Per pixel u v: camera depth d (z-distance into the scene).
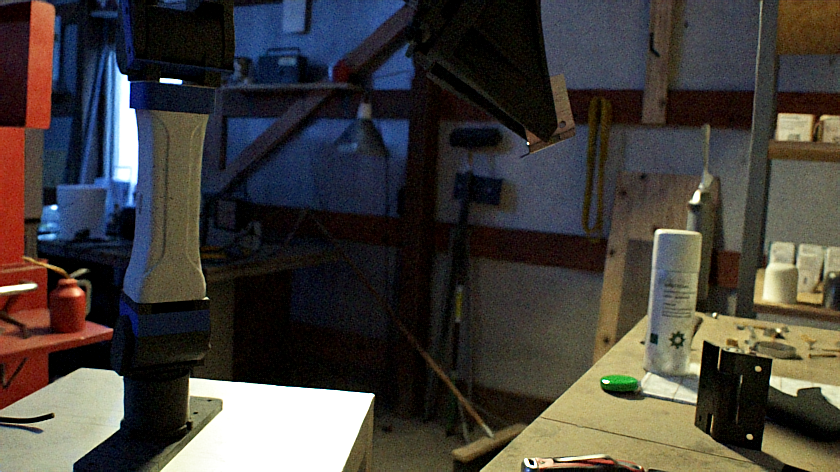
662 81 2.651
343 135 2.973
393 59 3.289
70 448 0.628
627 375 0.957
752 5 2.527
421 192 3.058
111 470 0.571
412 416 3.181
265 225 3.684
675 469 0.651
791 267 1.589
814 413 0.802
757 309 1.556
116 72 4.260
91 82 4.203
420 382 3.221
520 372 3.072
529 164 2.995
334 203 3.505
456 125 3.151
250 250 3.029
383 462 2.699
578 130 2.881
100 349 3.961
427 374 3.265
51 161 4.599
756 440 0.703
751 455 0.690
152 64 0.565
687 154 2.677
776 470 0.655
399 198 3.131
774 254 1.807
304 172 3.585
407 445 2.877
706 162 1.522
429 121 3.058
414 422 3.141
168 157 0.590
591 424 0.762
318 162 3.538
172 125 0.587
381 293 3.401
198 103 0.597
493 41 0.368
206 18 0.598
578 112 2.838
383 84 3.324
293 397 0.810
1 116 1.840
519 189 3.024
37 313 1.674
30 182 2.453
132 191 3.988
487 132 3.010
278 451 0.657
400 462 2.707
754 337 1.221
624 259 2.739
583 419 0.777
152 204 0.592
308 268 3.610
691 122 2.626
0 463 0.585
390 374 3.360
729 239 2.622
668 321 0.942
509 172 3.041
